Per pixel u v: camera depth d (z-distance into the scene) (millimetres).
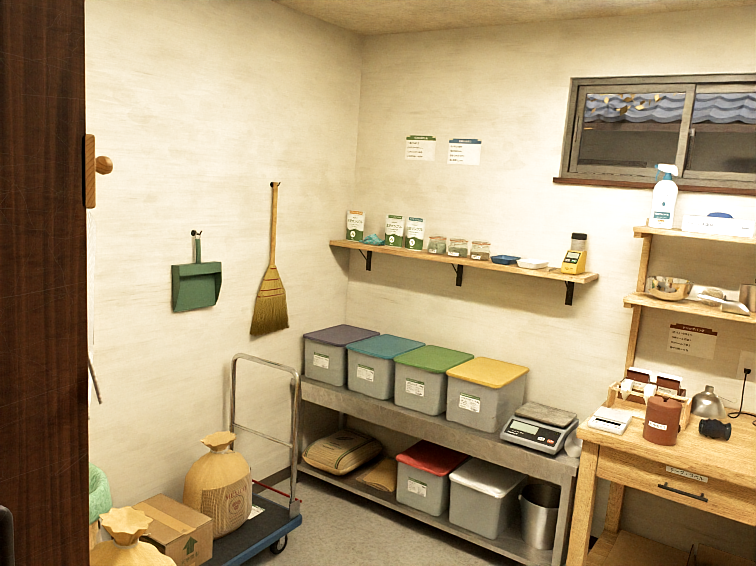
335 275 3585
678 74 2608
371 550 2890
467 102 3150
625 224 2784
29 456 589
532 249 3037
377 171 3497
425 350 3227
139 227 2481
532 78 2952
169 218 2592
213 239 2802
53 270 580
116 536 1724
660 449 2135
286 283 3250
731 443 2233
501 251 3129
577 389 2983
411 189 3385
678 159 2680
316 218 3368
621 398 2627
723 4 2449
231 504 2601
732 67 2494
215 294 2834
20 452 581
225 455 2639
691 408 2519
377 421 3103
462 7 2752
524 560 2723
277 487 3401
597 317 2895
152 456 2710
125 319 2494
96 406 2448
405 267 3458
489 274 3178
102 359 2437
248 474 2687
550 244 2985
